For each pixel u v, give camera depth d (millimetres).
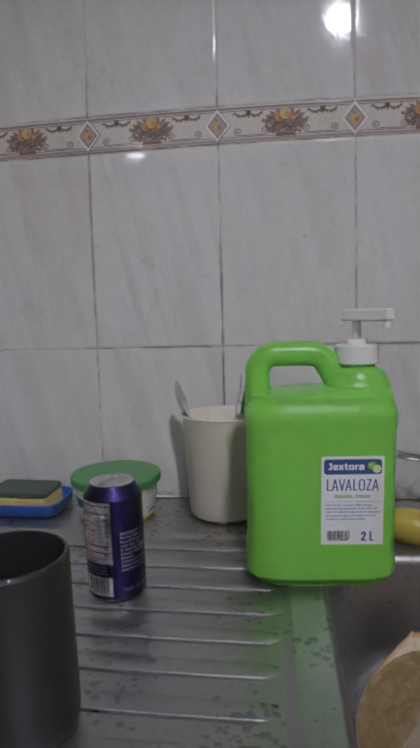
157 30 749
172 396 812
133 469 758
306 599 508
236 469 685
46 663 317
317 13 719
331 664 409
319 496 516
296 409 509
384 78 719
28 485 774
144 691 389
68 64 771
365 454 508
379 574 523
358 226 748
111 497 496
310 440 510
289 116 741
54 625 321
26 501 738
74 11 760
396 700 475
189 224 777
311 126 739
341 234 752
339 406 507
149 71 758
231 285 781
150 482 713
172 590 539
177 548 634
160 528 694
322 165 744
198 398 807
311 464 513
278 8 725
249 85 743
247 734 344
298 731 341
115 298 805
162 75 756
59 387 833
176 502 791
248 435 531
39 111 785
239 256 774
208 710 364
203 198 770
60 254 807
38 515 729
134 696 379
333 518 517
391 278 751
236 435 678
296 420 507
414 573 587
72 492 793
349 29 717
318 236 757
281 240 764
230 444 678
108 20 756
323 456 511
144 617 490
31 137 791
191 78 752
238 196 764
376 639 595
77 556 615
